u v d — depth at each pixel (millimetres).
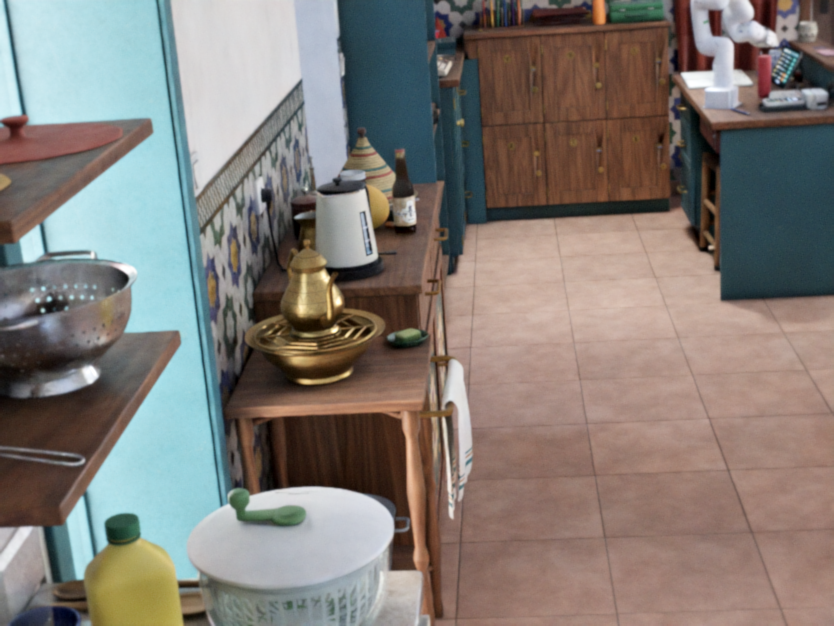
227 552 1538
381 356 3129
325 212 3317
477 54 7288
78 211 2680
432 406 3646
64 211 2682
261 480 3309
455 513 4004
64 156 1376
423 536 2983
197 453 2833
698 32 5732
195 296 2730
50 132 1496
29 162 1358
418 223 3827
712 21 7107
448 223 6277
